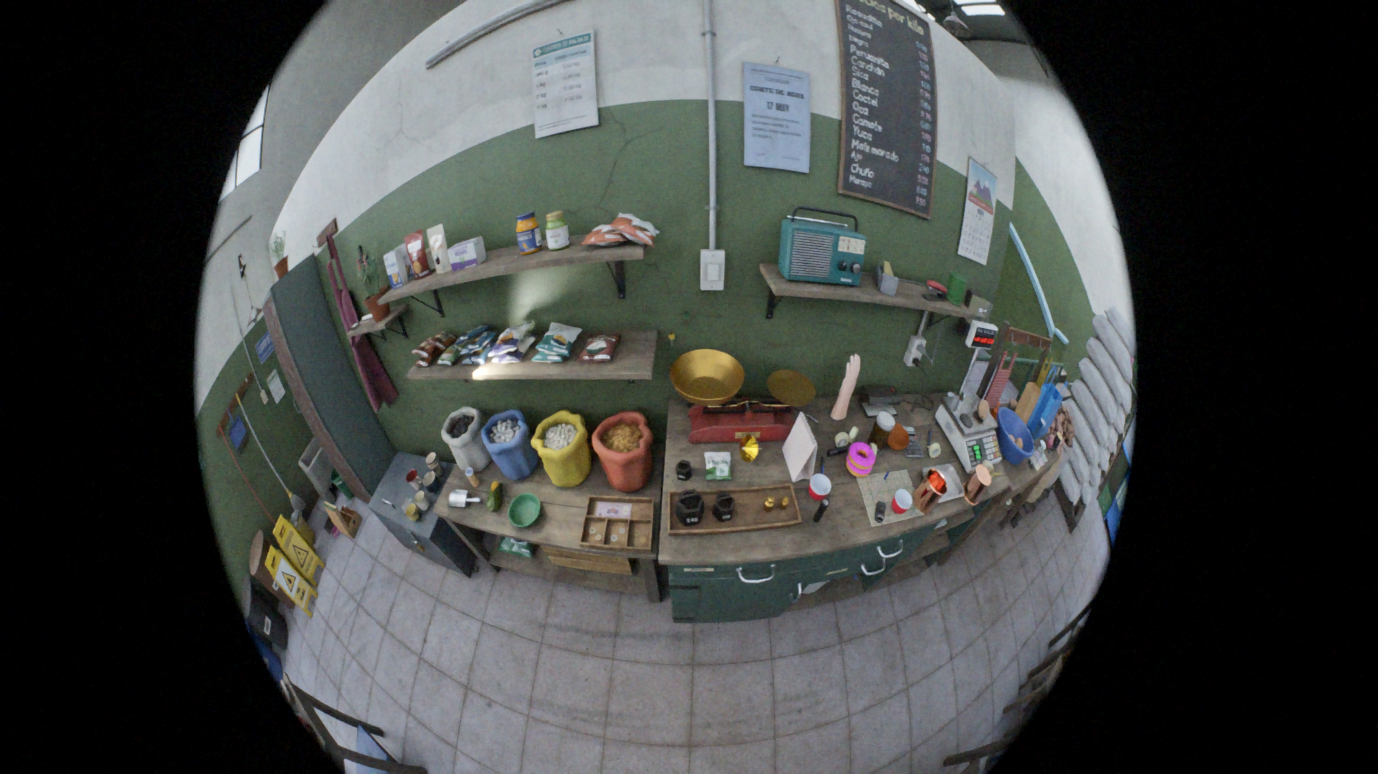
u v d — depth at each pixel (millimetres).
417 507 1184
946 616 892
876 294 749
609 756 731
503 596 1326
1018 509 942
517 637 1158
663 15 515
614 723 870
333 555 1113
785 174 760
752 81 609
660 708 936
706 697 968
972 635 688
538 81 616
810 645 1082
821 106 623
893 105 546
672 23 530
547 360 929
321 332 984
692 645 1178
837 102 603
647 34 553
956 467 794
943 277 834
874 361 1080
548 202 844
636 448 1129
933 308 720
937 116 499
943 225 726
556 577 1322
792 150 708
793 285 774
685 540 782
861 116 602
